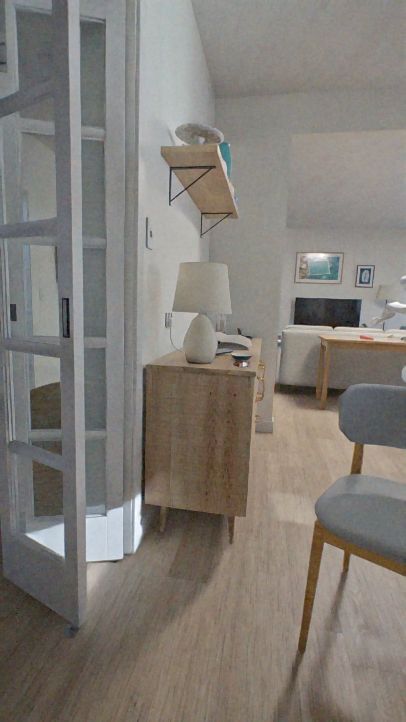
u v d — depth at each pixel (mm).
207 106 2562
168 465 1587
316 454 2703
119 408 1407
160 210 1650
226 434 1518
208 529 1749
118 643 1148
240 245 2972
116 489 1457
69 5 909
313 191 5000
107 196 1279
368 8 1947
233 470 1536
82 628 1196
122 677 1044
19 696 984
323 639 1188
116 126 1249
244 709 973
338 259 7167
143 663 1087
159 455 1587
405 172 4203
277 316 3002
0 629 1181
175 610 1280
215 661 1101
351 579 1458
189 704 980
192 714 957
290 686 1037
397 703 1002
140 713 954
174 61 1714
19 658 1088
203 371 1492
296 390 4798
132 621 1229
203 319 1577
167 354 1846
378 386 1272
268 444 2866
